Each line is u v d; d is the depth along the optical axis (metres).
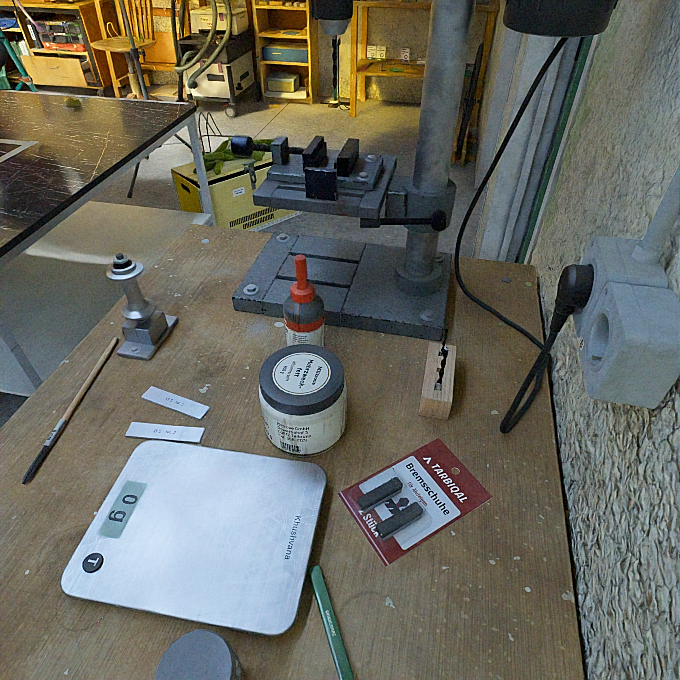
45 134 1.787
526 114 1.604
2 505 0.501
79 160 1.611
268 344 0.684
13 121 1.890
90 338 0.692
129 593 0.421
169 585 0.426
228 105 4.013
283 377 0.512
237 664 0.392
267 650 0.405
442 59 0.519
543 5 0.450
